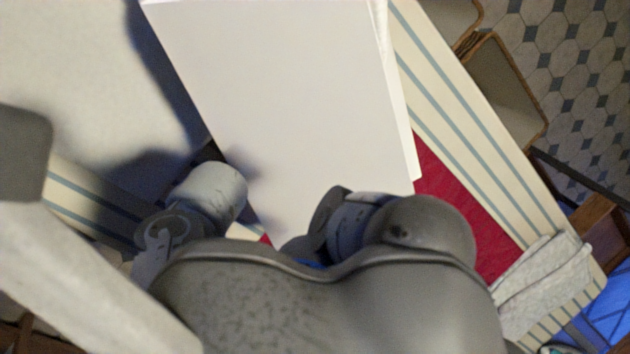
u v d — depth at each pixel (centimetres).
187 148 40.8
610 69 185.9
